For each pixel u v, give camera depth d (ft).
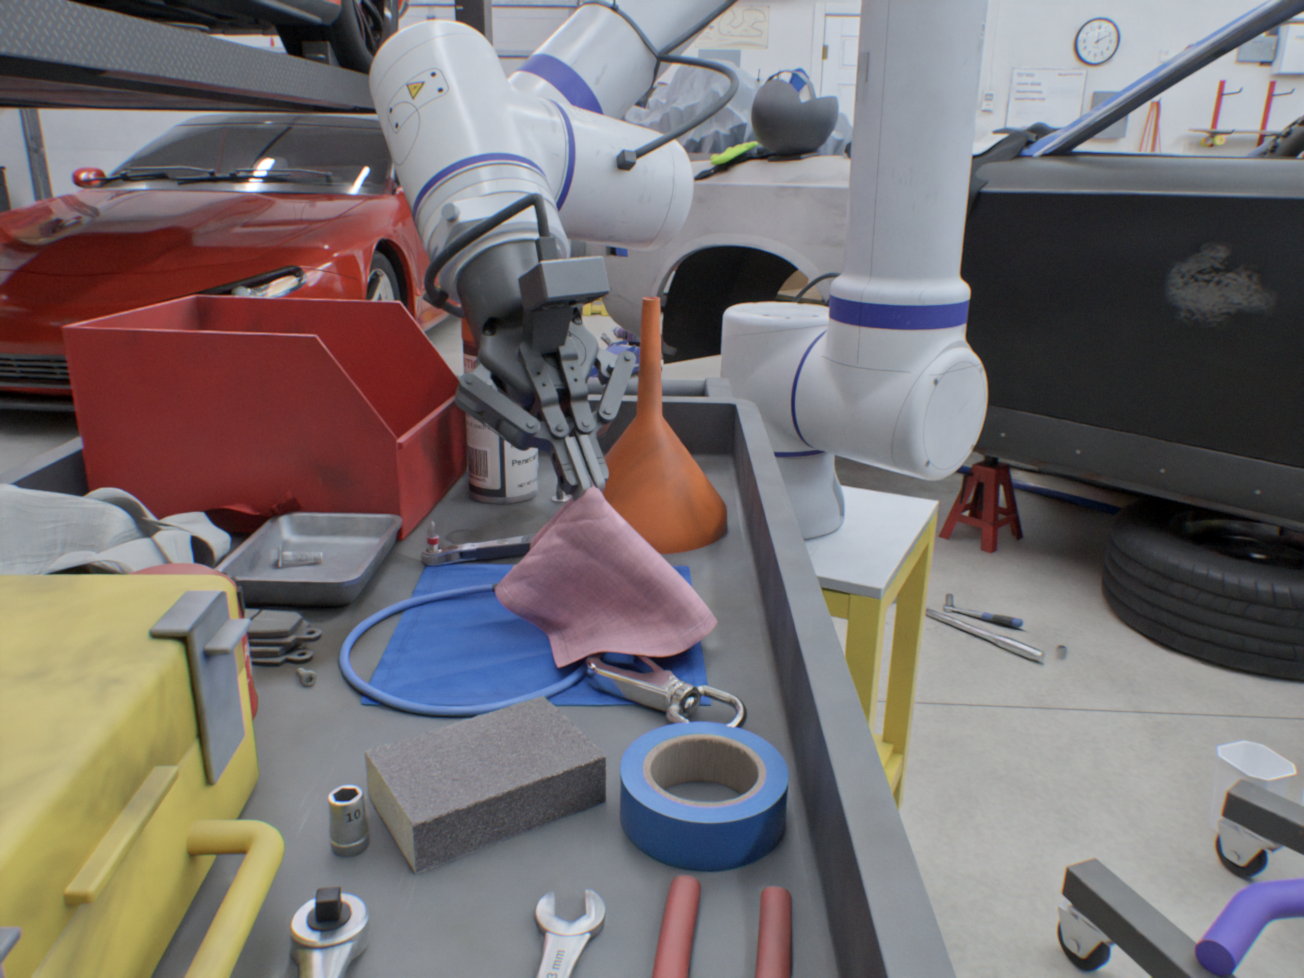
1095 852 5.327
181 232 13.200
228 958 1.146
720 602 2.341
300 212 14.514
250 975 1.259
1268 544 8.331
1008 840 5.409
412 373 3.188
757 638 2.168
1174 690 6.989
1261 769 5.505
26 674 1.231
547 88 2.867
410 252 16.027
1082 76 22.252
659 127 11.315
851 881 1.217
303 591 2.242
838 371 3.696
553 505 2.966
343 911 1.300
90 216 13.672
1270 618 6.980
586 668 1.990
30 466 2.578
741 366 4.054
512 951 1.305
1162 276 6.955
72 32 6.431
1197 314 6.842
